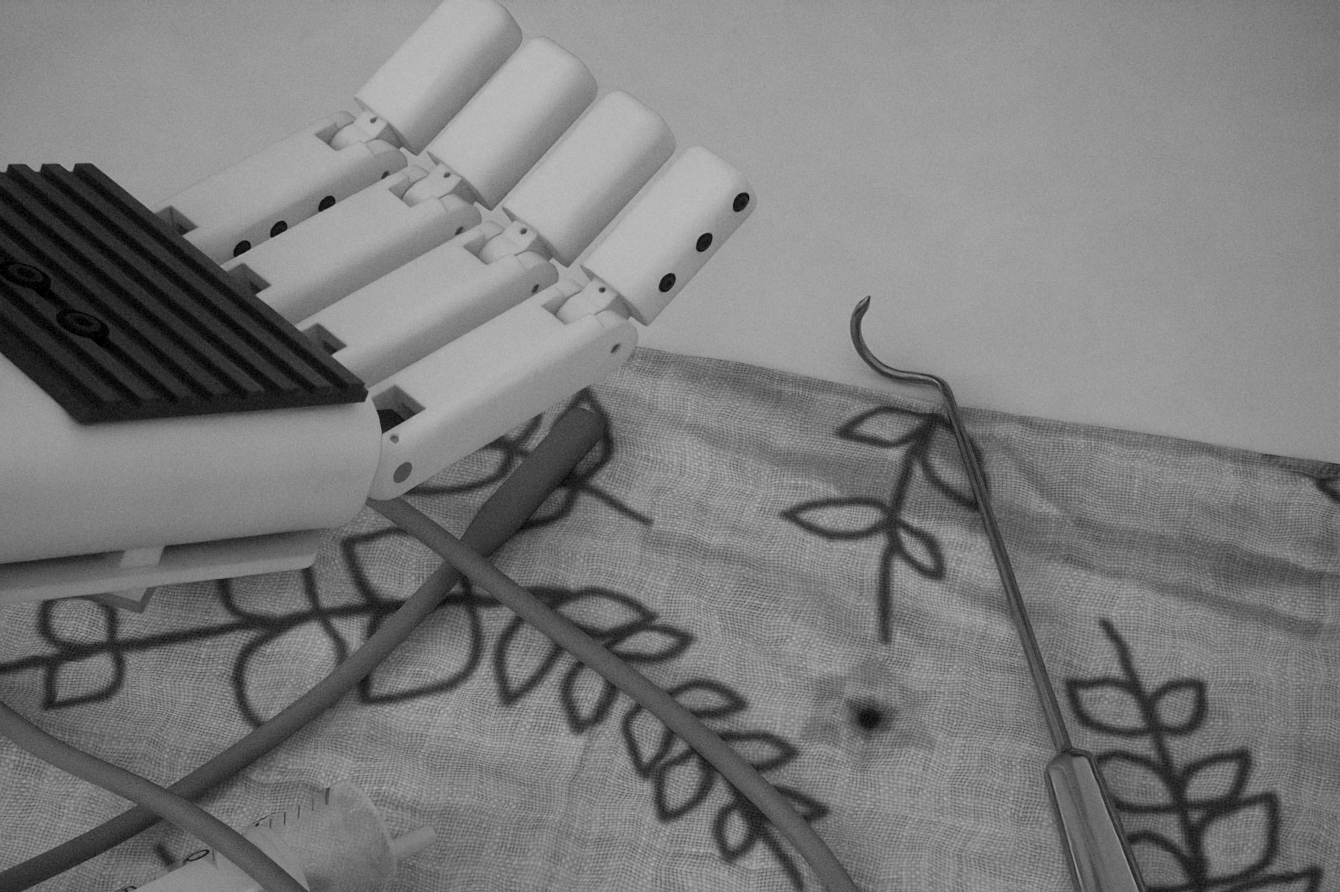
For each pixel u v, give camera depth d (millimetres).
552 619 730
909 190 818
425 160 824
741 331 791
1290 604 742
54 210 585
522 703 726
